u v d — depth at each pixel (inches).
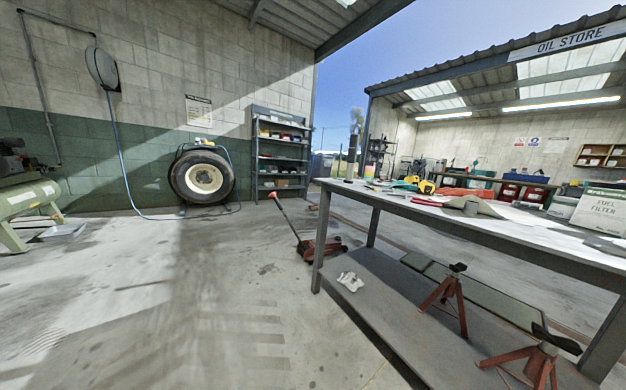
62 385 25.26
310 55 124.73
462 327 31.27
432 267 58.85
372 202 29.40
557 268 14.48
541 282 63.47
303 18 97.51
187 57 86.88
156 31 78.78
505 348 29.45
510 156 186.23
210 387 26.71
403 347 27.83
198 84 91.94
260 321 37.83
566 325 45.53
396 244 81.17
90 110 73.23
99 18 69.01
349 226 96.85
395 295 38.69
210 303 40.82
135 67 77.64
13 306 35.35
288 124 115.95
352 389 28.27
